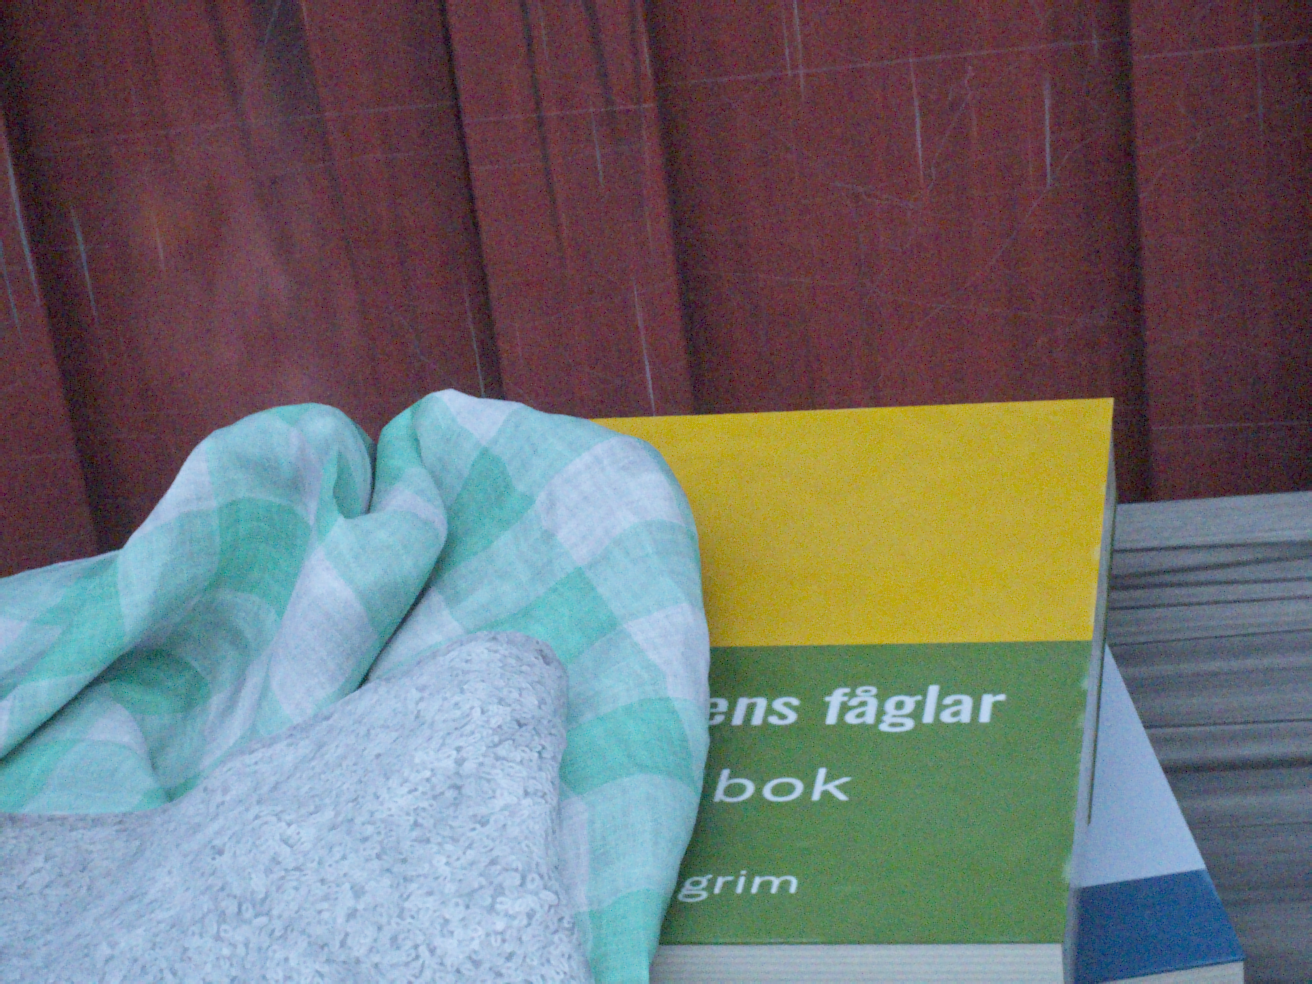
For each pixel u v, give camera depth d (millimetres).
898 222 665
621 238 656
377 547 507
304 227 676
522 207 655
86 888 494
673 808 446
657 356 668
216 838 455
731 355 682
